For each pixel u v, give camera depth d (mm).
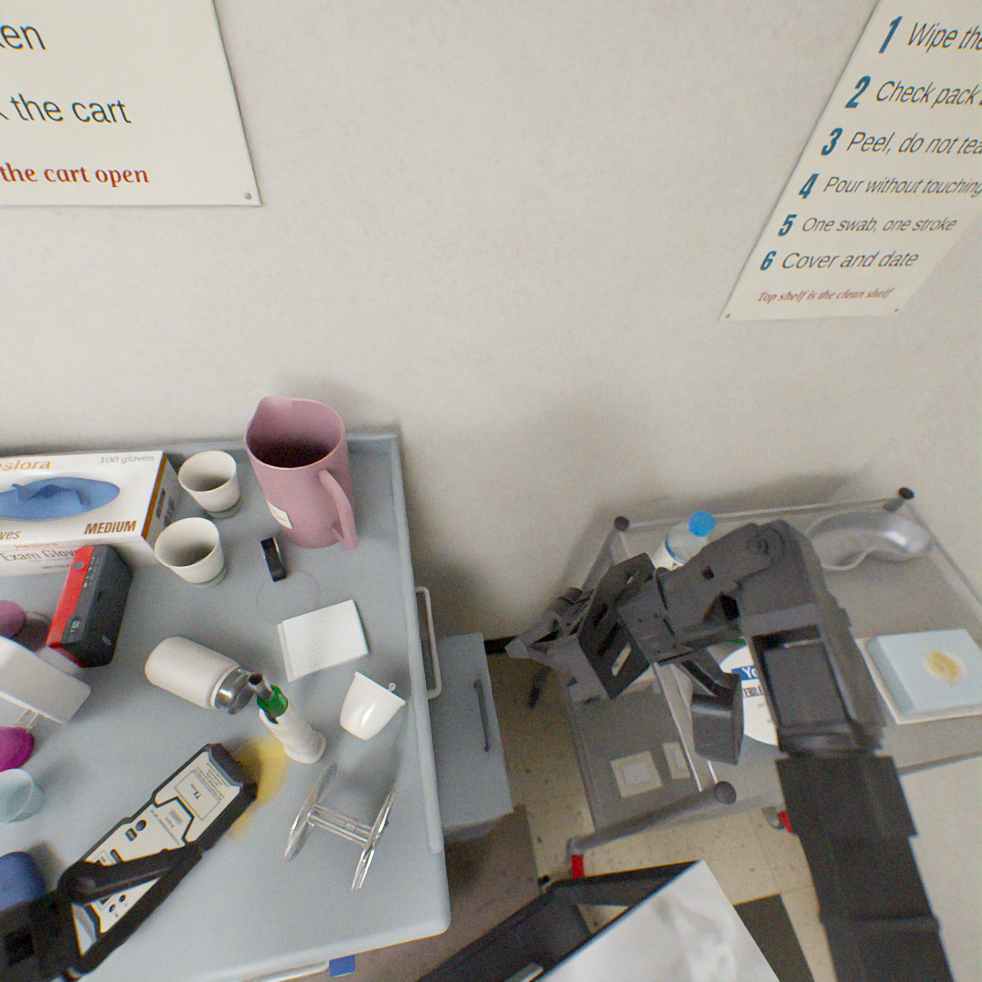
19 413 697
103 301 599
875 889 239
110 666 587
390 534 715
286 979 629
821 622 274
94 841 496
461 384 789
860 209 663
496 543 1175
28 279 566
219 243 571
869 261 730
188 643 567
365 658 616
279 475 565
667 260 682
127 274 580
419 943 1276
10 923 257
